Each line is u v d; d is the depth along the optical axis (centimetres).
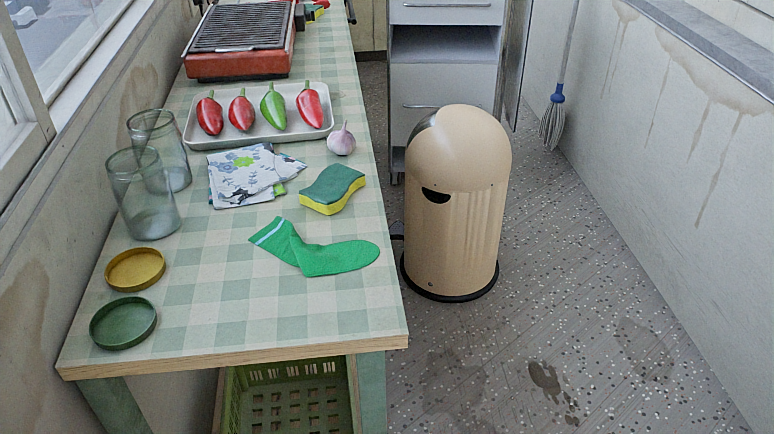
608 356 171.3
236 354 69.2
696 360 169.2
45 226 70.0
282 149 106.8
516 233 219.1
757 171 141.2
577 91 244.1
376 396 80.4
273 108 112.2
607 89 217.2
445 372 167.8
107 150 92.2
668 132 179.4
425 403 159.4
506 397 160.5
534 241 215.1
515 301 190.4
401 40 221.0
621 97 207.1
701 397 158.7
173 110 120.6
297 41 152.1
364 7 328.1
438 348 175.0
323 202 88.9
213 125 109.2
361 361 74.8
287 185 97.2
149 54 118.6
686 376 164.7
